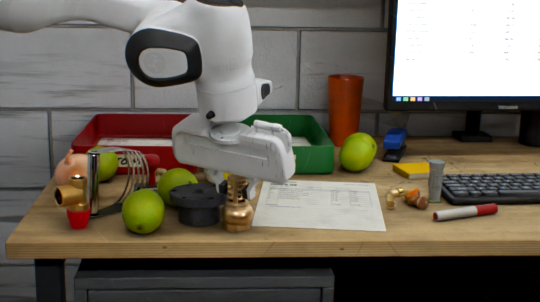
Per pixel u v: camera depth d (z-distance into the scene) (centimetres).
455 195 138.7
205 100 111.9
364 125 193.0
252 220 128.2
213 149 118.8
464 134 189.9
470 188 141.5
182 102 188.8
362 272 193.7
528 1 163.1
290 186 147.6
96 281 124.1
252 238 119.9
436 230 125.0
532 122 183.0
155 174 141.1
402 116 193.1
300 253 119.8
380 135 193.9
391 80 163.8
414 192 136.4
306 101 190.7
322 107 191.3
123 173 153.7
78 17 118.0
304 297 127.0
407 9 160.5
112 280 124.2
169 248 118.3
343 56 188.6
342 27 186.9
